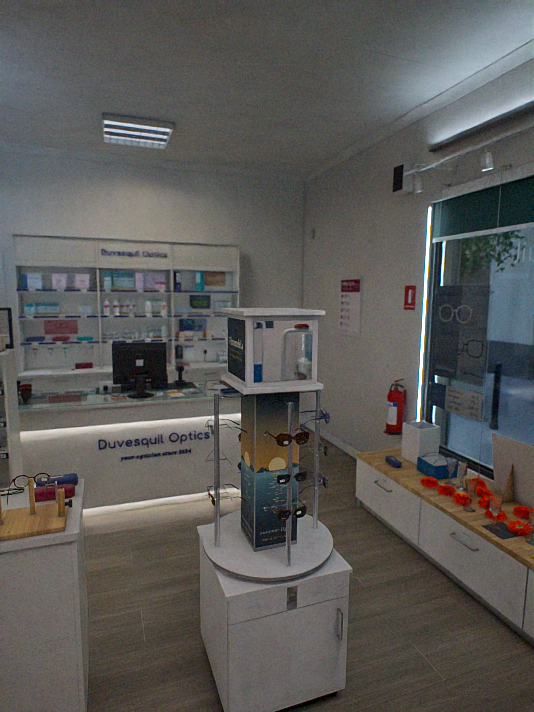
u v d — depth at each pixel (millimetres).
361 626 2389
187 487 3717
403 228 3960
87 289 4846
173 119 3939
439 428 3476
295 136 4332
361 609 2519
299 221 5853
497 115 2992
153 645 2246
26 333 4923
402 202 3960
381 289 4306
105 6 2396
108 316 4956
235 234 5586
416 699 1960
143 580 2755
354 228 4721
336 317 5156
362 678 2065
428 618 2453
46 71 3106
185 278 5434
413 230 3835
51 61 2971
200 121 3979
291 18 2485
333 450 5098
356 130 4160
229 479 3837
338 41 2705
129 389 3796
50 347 5018
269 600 1749
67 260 4763
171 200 5274
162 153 4897
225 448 3788
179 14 2459
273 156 4965
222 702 1849
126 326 5272
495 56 2857
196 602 2563
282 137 4363
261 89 3347
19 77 3197
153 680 2043
